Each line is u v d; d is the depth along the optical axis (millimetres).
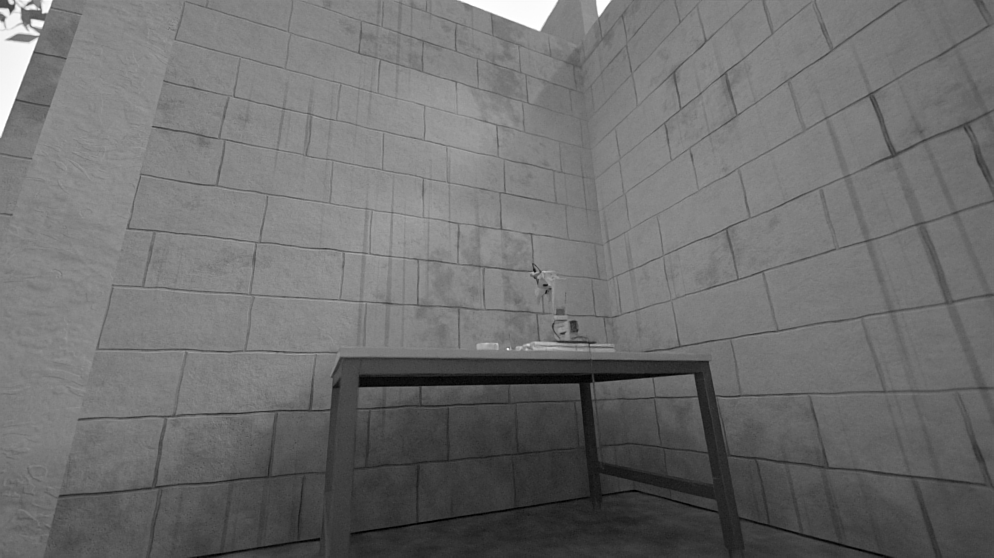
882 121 1470
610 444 2474
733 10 2082
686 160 2285
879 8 1506
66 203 1727
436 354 1152
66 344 1599
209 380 1753
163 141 1948
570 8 3827
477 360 1208
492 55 3017
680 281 2255
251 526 1670
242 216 1996
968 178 1259
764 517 1739
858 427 1463
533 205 2765
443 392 2150
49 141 1765
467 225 2506
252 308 1899
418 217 2385
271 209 2061
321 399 1907
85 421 1558
